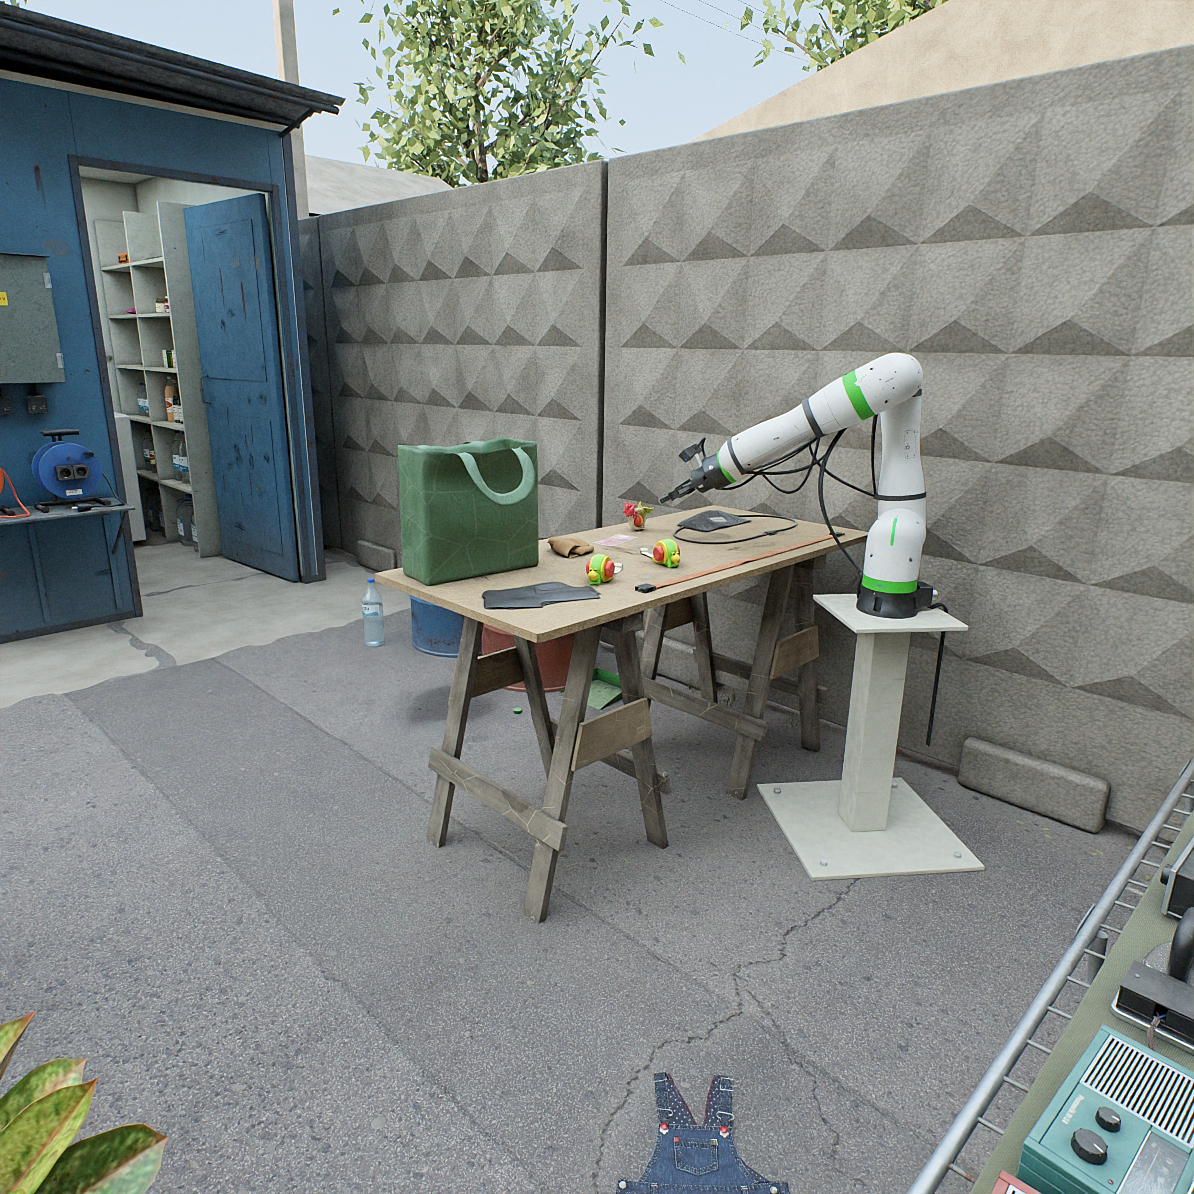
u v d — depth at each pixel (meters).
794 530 2.631
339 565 5.071
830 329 2.653
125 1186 0.983
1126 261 2.065
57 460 3.516
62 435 3.562
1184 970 1.164
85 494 3.616
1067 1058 1.096
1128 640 2.211
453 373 4.086
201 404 5.006
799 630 2.640
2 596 3.665
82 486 3.602
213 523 5.202
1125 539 2.175
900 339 2.505
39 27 3.059
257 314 4.344
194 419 4.995
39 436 3.639
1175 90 1.944
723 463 2.245
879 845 2.270
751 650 3.128
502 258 3.647
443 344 4.106
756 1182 1.356
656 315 3.121
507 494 1.931
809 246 2.654
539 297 3.552
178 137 3.778
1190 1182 0.855
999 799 2.527
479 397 3.951
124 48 3.313
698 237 2.925
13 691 3.205
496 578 2.047
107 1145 0.992
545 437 3.684
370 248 4.362
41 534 3.721
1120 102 2.021
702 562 2.226
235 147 3.955
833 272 2.612
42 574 3.756
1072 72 2.080
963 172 2.280
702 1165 1.382
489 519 2.029
